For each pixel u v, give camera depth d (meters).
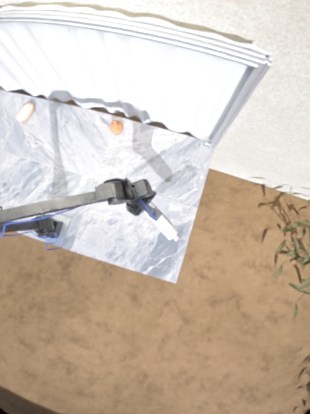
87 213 1.132
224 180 1.983
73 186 1.150
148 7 0.648
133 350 1.809
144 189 0.708
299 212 1.941
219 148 1.532
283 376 1.758
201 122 1.018
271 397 1.733
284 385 1.746
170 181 1.149
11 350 1.807
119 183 0.682
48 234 0.998
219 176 1.988
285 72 0.731
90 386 1.768
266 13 0.544
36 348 1.811
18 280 1.888
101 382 1.773
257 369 1.773
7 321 1.841
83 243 1.113
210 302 1.854
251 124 1.128
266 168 1.597
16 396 1.745
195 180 1.148
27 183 1.154
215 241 1.917
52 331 1.831
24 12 0.576
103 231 1.120
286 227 1.762
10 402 1.732
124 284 1.879
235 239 1.918
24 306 1.859
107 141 1.178
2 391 1.748
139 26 0.563
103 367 1.790
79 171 1.159
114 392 1.760
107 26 0.567
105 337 1.824
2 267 1.902
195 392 1.755
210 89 0.781
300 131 1.033
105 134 1.183
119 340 1.820
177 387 1.763
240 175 1.916
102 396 1.755
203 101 0.869
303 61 0.655
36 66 0.917
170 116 1.050
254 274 1.879
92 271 1.895
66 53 0.803
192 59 0.664
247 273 1.881
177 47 0.631
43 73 0.965
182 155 1.165
